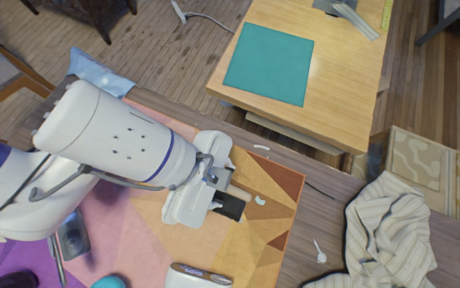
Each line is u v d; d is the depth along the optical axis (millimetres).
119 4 1723
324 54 712
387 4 829
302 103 632
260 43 703
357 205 530
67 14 1642
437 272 520
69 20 1623
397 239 496
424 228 531
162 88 1474
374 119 1522
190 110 625
